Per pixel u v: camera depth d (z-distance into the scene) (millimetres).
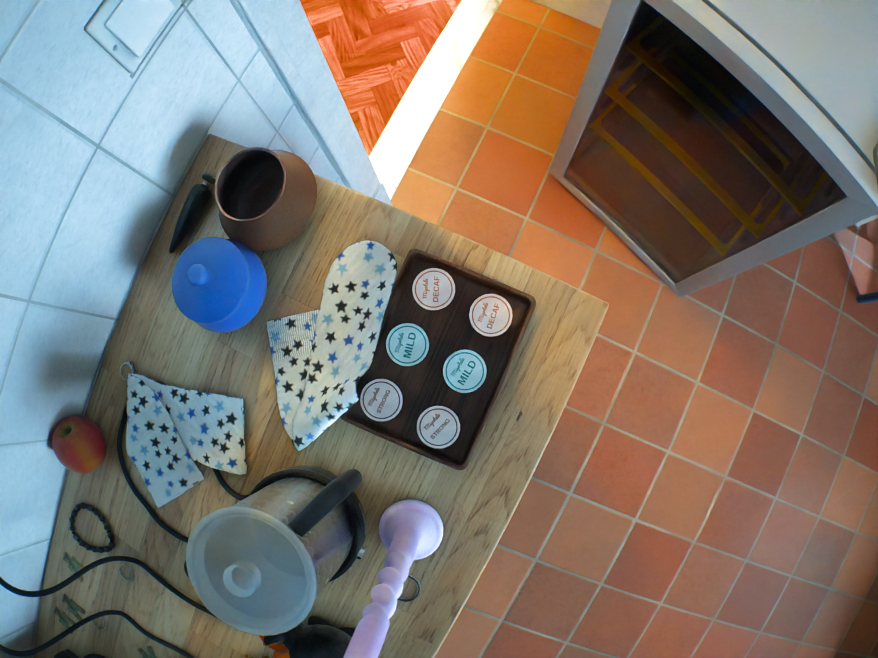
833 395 1369
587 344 516
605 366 1403
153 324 531
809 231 740
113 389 525
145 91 422
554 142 1470
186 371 525
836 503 1332
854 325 1388
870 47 590
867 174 569
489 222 1451
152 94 433
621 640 1319
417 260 523
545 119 1478
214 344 527
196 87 492
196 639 493
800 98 582
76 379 494
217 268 457
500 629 1336
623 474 1372
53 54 295
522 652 1326
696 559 1337
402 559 384
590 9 1430
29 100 295
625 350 1406
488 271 526
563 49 1502
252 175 532
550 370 514
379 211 535
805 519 1333
